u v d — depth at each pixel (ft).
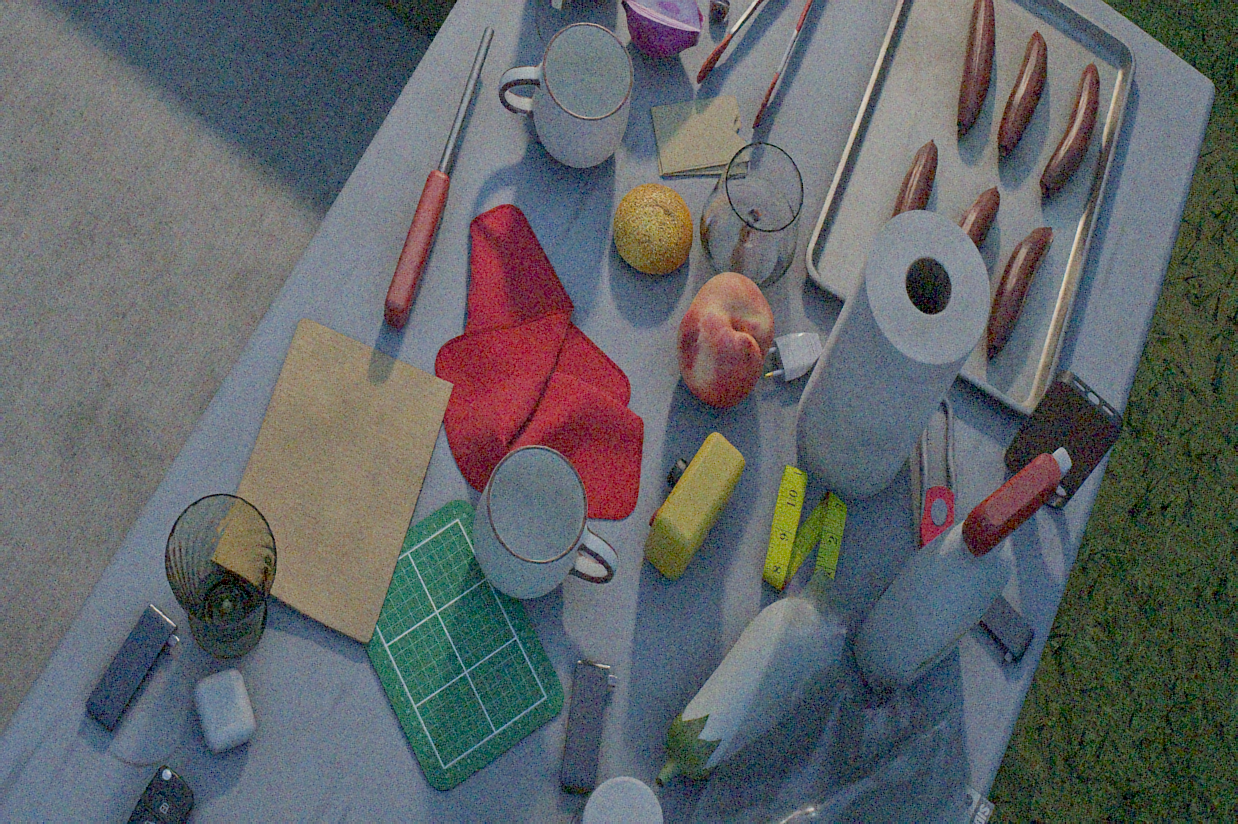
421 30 8.279
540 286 5.032
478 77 5.276
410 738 4.402
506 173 5.218
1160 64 5.371
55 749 4.394
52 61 8.305
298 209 7.927
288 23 8.401
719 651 4.501
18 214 7.916
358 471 4.759
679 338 4.774
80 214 7.917
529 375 4.840
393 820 4.303
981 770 4.291
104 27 8.395
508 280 5.033
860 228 5.104
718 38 5.438
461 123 5.195
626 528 4.681
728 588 4.587
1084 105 5.176
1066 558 4.573
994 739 4.331
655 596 4.584
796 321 4.968
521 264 5.067
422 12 8.127
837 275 5.031
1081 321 4.934
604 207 5.159
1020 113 5.173
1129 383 4.835
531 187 5.194
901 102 5.312
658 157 5.234
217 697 4.399
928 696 4.405
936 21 5.456
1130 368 4.852
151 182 7.995
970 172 5.187
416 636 4.537
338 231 5.130
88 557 7.142
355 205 5.171
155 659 4.492
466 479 4.755
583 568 4.524
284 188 7.978
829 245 5.079
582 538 4.408
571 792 4.318
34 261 7.803
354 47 8.335
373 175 5.218
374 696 4.467
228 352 7.593
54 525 7.209
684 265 5.064
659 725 4.408
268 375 4.914
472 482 4.749
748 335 4.696
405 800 4.329
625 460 4.771
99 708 4.419
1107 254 5.040
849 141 5.186
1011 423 4.786
